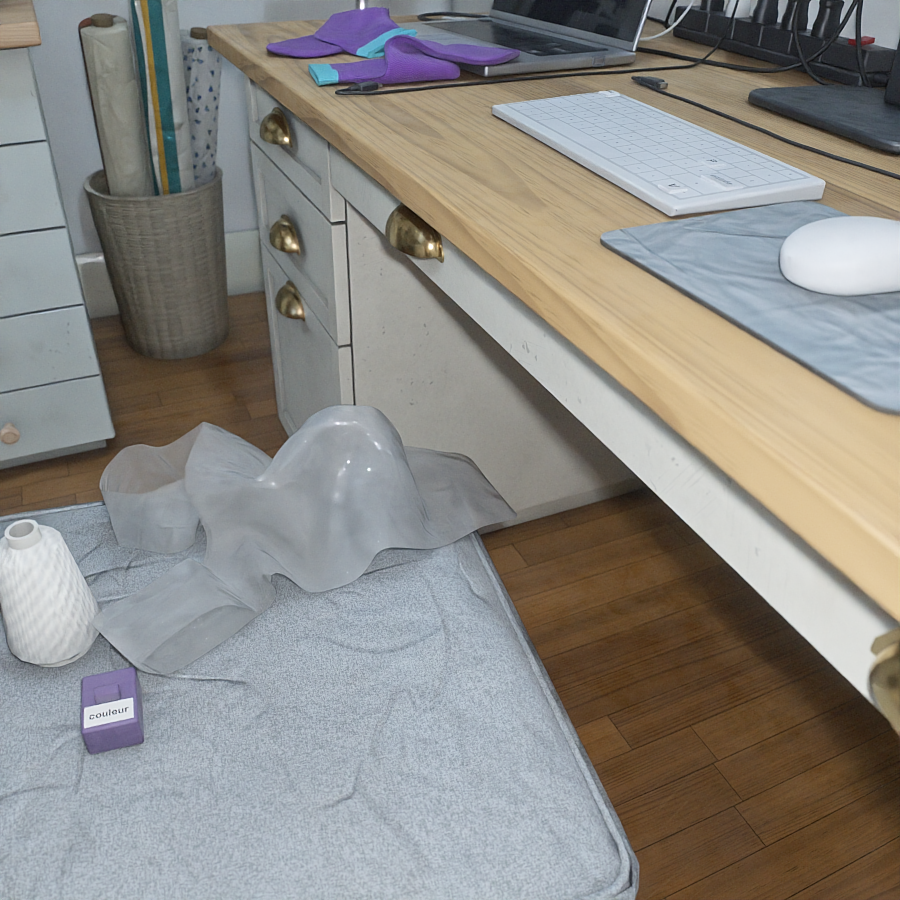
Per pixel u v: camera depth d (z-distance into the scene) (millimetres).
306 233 1153
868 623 372
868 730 1112
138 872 469
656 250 506
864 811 1013
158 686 579
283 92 905
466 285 689
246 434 1662
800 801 1024
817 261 438
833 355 401
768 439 347
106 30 1461
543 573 1355
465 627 625
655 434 492
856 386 377
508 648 616
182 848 483
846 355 401
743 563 444
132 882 464
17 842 477
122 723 521
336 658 608
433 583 660
